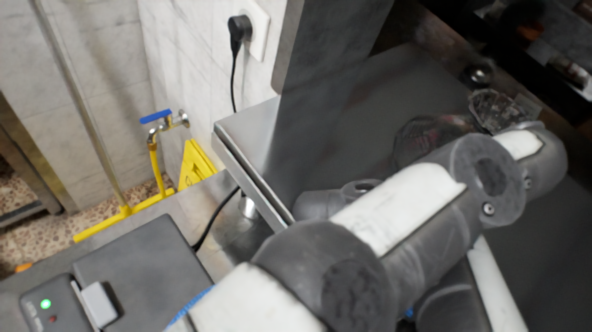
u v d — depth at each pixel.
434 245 0.072
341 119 0.561
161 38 0.888
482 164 0.085
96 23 0.884
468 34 2.366
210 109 0.842
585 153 0.943
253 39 0.549
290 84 0.560
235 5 0.547
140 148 1.357
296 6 0.449
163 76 1.010
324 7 0.467
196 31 0.715
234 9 0.554
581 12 1.873
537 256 0.503
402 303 0.068
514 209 0.084
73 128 1.080
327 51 0.557
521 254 0.498
